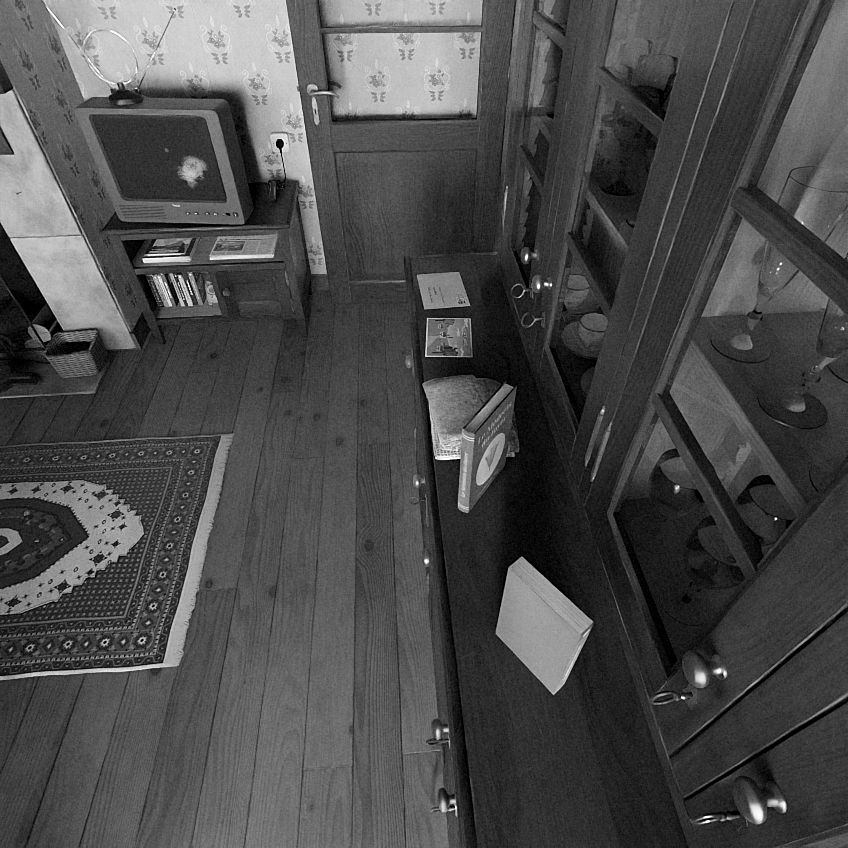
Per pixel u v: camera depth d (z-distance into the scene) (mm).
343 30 2152
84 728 1548
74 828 1387
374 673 1654
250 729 1546
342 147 2458
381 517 2050
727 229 476
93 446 2292
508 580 657
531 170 1083
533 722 691
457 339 1248
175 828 1387
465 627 777
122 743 1521
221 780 1460
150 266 2495
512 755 665
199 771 1474
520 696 712
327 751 1508
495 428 847
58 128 2192
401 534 1998
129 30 2236
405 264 1490
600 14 703
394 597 1826
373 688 1624
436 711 1580
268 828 1387
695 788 578
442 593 813
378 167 2529
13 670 1653
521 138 1156
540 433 1043
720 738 525
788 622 421
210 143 2123
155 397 2512
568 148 854
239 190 2258
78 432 2356
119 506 2077
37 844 1364
